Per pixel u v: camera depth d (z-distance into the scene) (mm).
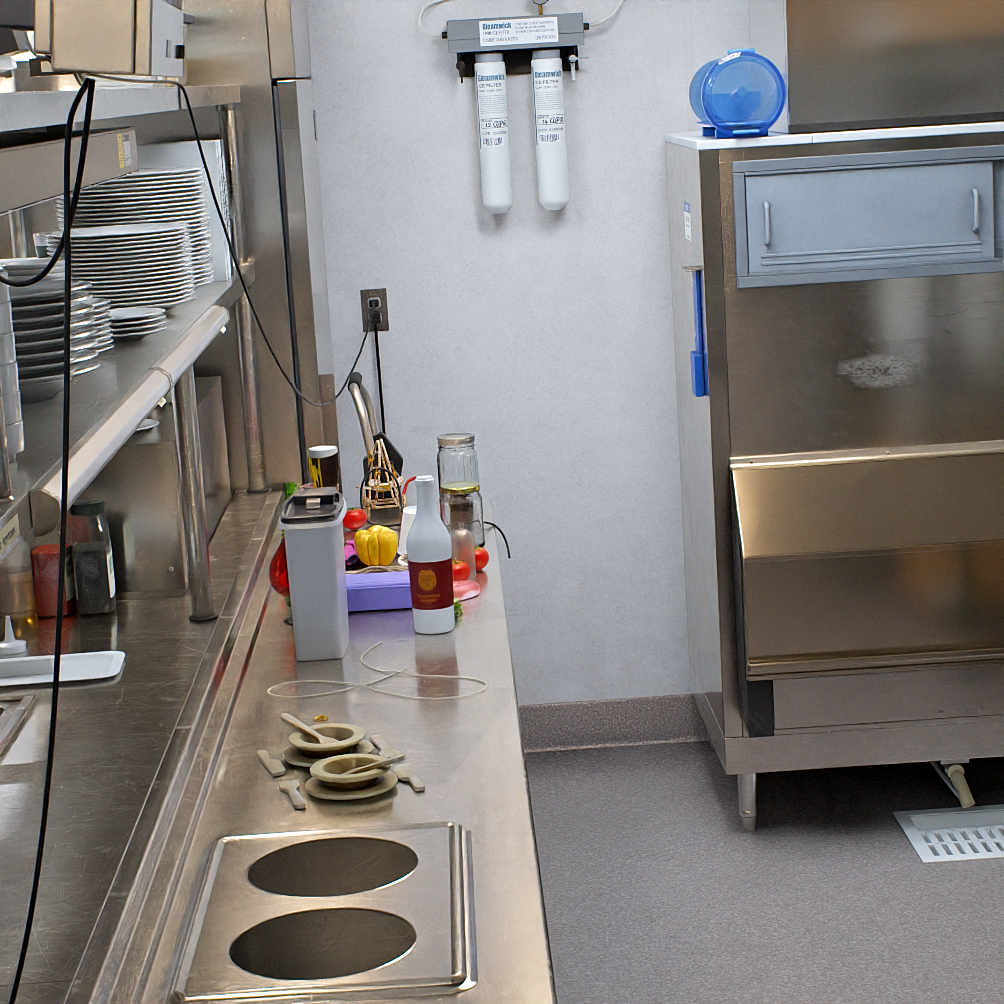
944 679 5198
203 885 2796
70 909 2635
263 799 3160
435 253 5954
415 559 4012
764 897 5025
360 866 2977
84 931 2563
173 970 2549
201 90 4323
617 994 4549
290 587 3880
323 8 5827
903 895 4986
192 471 3982
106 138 3252
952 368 5213
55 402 3015
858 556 5102
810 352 5196
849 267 5150
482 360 6012
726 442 5230
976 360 5211
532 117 5895
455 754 3314
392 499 5226
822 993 4492
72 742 3320
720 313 5173
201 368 5301
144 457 4257
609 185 5934
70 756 3250
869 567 5107
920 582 5118
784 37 5155
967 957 4626
